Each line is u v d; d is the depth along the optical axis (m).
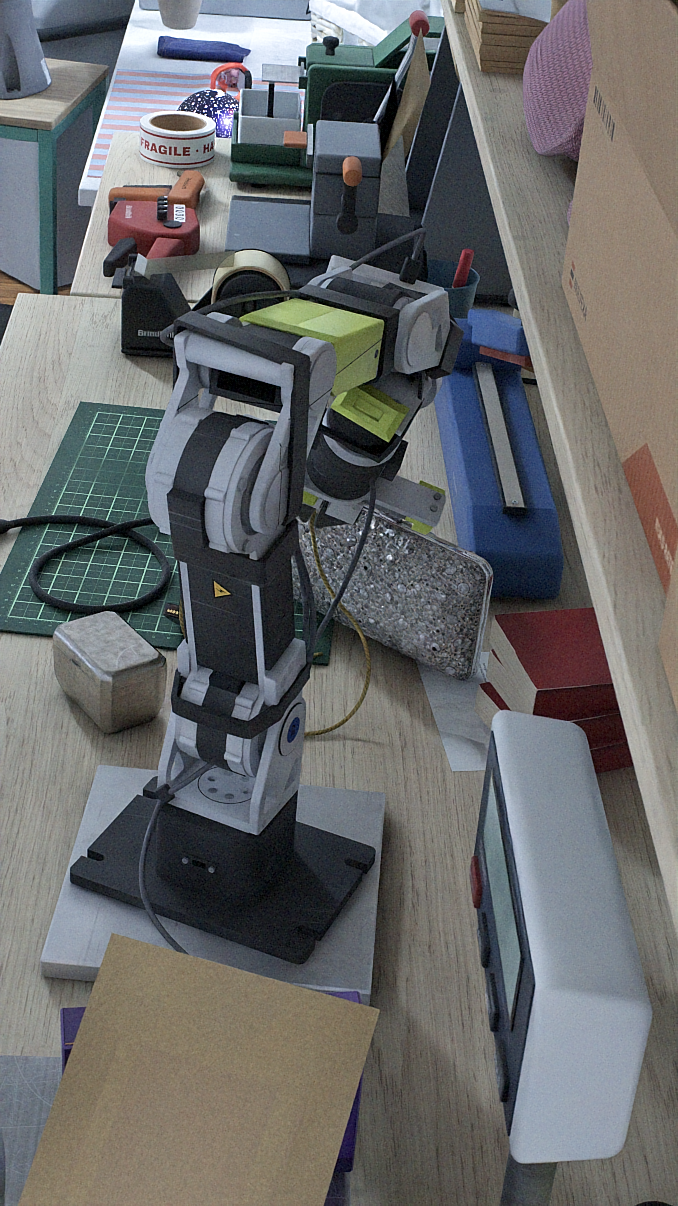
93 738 1.469
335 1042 0.942
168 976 0.963
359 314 1.208
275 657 1.203
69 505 1.777
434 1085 1.181
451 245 2.233
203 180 2.519
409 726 1.514
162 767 1.258
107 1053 0.944
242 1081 0.928
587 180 0.987
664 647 0.723
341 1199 1.029
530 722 0.902
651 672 0.720
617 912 0.793
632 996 0.750
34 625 1.595
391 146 2.342
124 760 1.447
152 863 1.305
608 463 0.869
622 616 0.753
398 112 2.384
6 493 1.794
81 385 2.009
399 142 2.197
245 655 1.201
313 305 1.212
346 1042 0.945
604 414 0.914
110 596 1.643
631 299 0.862
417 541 1.540
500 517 1.694
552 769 0.872
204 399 1.156
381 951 1.284
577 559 1.766
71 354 2.074
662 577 0.774
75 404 1.969
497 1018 0.837
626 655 0.729
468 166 2.183
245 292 2.054
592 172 0.974
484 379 1.917
